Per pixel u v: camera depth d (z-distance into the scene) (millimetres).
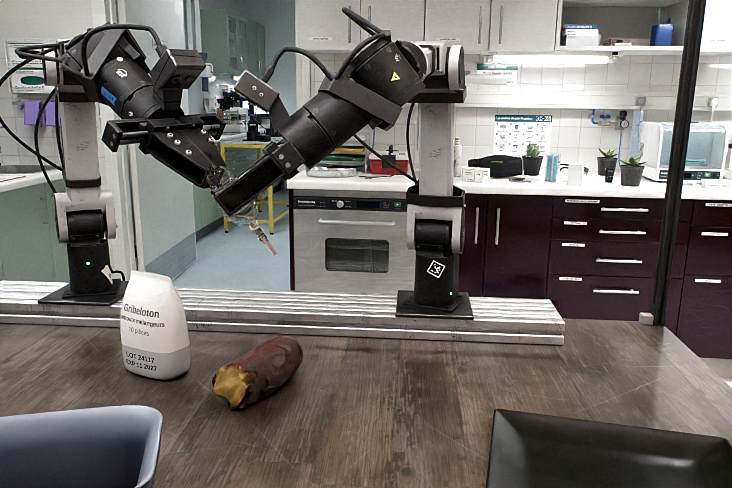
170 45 4175
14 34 3414
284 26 8089
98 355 955
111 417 510
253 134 5769
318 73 3297
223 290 1150
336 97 636
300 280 2942
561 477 647
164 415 780
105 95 700
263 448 710
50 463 497
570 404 820
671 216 1069
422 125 963
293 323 1049
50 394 830
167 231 4180
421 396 837
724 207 2684
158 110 678
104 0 3309
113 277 3682
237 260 4872
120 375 888
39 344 994
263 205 7303
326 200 2841
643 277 2792
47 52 853
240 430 747
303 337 1036
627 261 2736
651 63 3129
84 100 989
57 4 3353
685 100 1020
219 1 7320
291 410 796
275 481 649
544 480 642
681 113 1025
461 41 2876
